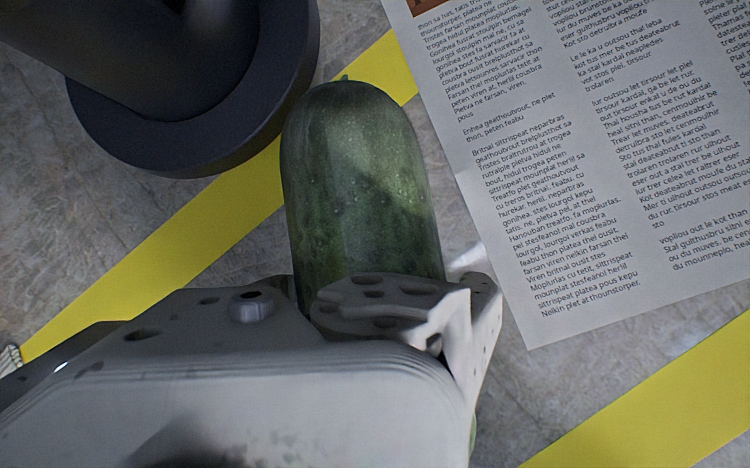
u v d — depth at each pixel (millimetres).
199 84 147
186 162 161
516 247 144
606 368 136
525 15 150
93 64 120
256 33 159
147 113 159
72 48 112
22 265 188
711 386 130
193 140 160
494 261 146
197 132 160
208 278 169
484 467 141
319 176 110
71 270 183
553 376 139
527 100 148
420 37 158
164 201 176
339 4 167
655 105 139
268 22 158
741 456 127
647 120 139
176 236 173
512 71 150
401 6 160
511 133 148
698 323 132
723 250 131
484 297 94
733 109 134
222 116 159
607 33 144
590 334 138
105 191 182
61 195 187
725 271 131
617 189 139
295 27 156
